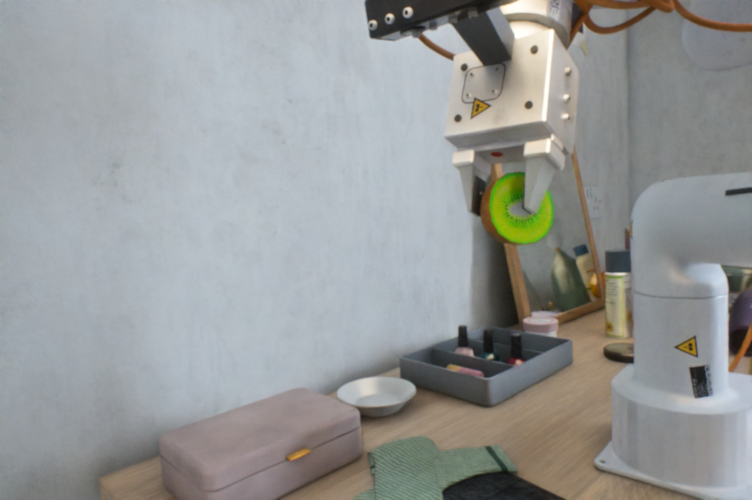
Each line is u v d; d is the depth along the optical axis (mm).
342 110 790
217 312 658
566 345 810
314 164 756
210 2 641
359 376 828
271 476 479
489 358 794
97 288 561
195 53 630
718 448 450
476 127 379
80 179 547
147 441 602
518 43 373
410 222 901
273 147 708
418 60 905
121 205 576
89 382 558
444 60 954
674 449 461
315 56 753
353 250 812
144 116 590
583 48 1333
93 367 560
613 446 528
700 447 452
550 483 489
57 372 537
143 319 595
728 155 1377
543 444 567
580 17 407
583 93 1342
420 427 628
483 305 1058
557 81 366
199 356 643
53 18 527
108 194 566
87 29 548
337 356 795
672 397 476
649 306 486
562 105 374
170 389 619
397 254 881
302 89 739
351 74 801
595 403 669
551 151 359
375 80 836
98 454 566
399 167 879
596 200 1391
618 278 944
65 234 539
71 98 540
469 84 392
